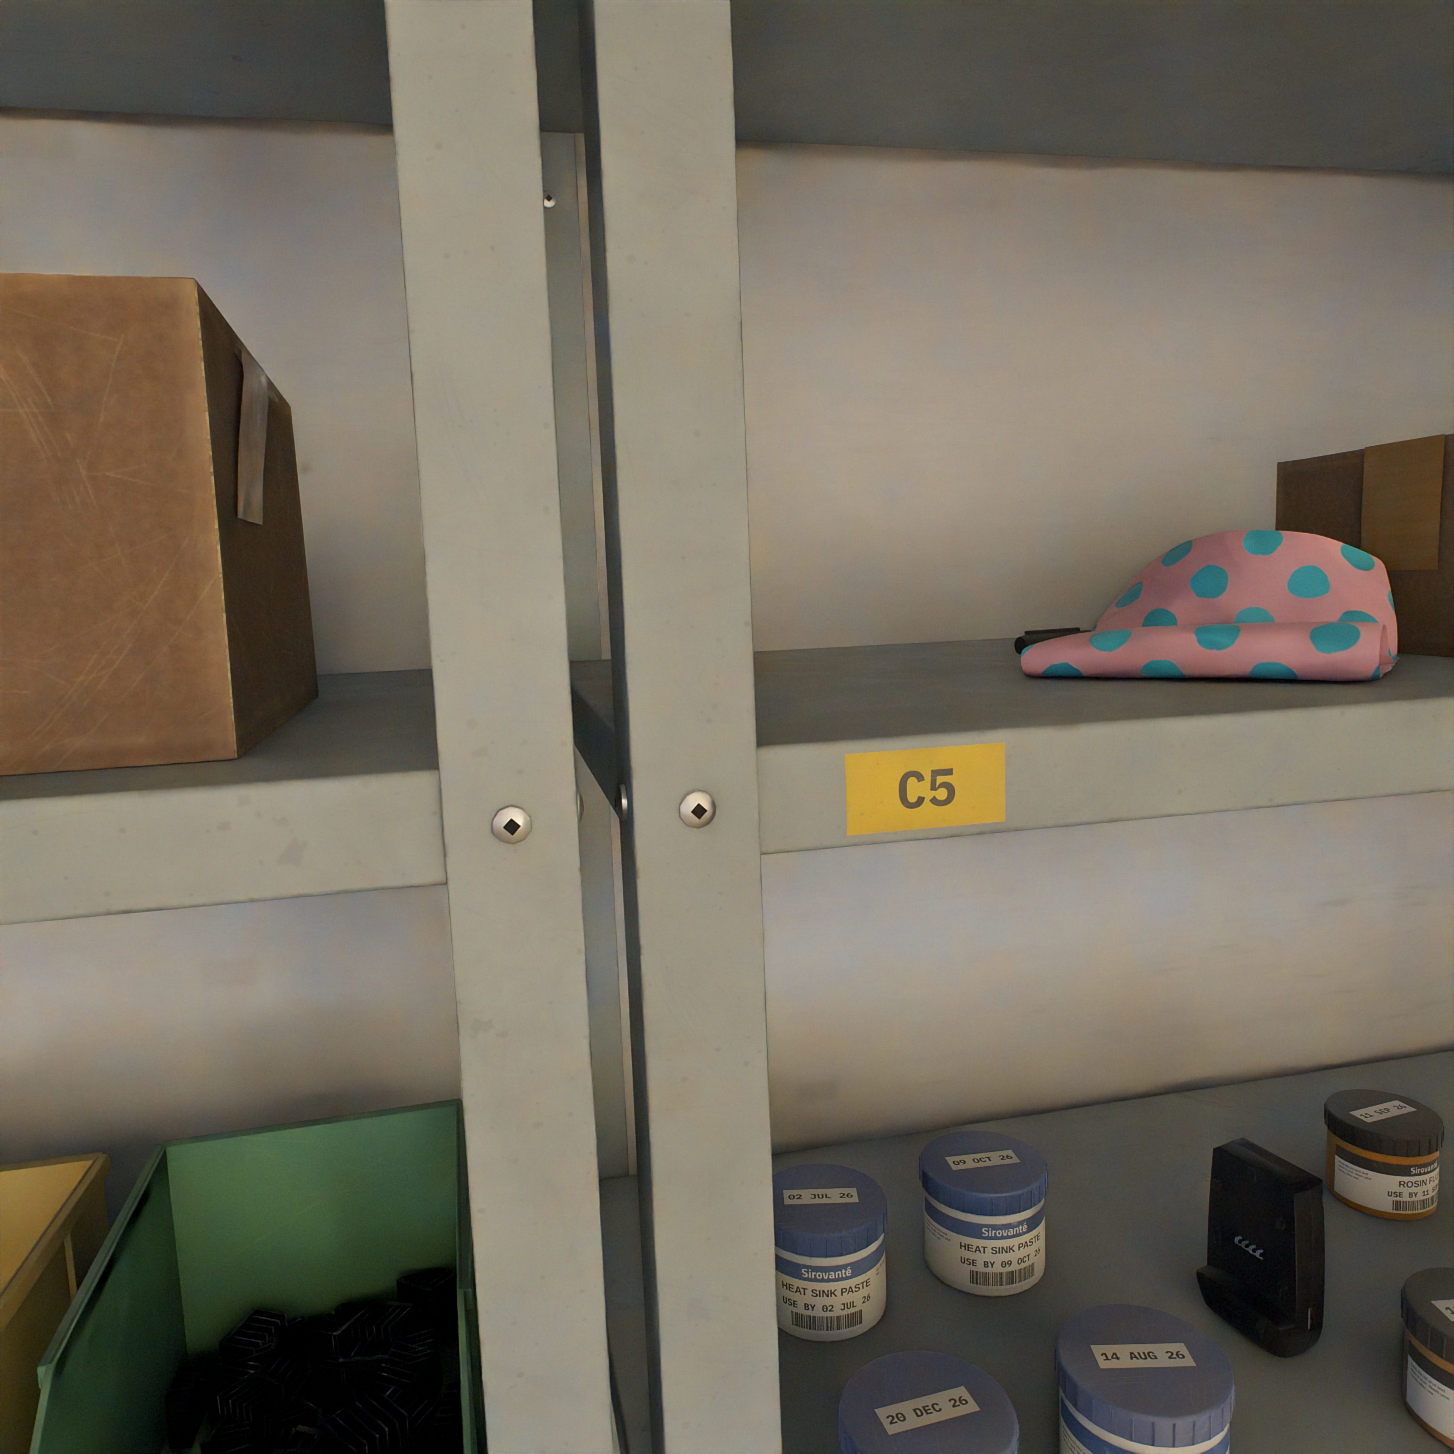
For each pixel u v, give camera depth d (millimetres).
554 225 670
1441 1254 628
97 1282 447
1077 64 599
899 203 736
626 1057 762
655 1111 315
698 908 311
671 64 284
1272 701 367
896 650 681
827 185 725
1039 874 814
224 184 649
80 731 314
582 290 678
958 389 760
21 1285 448
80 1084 687
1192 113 671
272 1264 574
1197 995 856
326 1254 580
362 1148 578
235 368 377
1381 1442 497
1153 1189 705
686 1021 314
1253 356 805
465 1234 469
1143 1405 442
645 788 304
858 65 590
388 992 722
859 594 761
